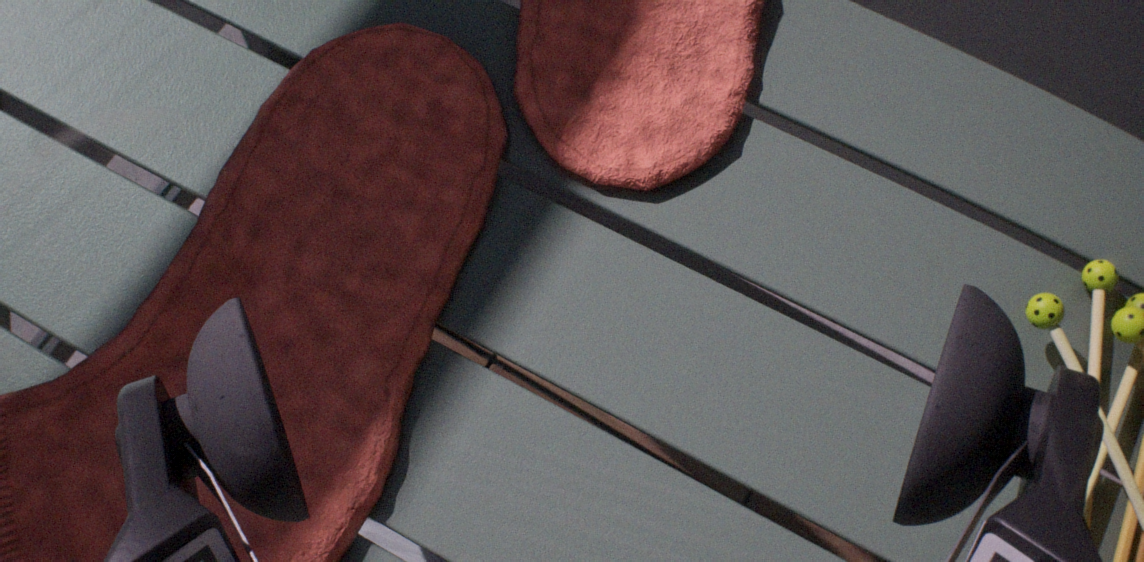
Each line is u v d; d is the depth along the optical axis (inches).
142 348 9.65
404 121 10.84
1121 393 9.85
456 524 9.57
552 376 10.12
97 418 9.62
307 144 10.74
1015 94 11.46
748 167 11.04
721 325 10.36
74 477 9.38
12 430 9.52
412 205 10.55
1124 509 9.73
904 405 10.09
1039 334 10.39
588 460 9.82
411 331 10.03
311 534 9.27
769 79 11.46
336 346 9.90
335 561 9.32
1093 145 11.24
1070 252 10.80
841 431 9.98
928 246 10.73
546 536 9.54
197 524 5.07
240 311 5.94
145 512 5.12
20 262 10.46
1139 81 20.97
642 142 10.88
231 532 9.21
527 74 11.15
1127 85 21.29
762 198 10.90
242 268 10.19
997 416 5.24
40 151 10.94
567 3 11.43
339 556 9.34
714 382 10.13
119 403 5.86
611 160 10.79
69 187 10.79
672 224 10.77
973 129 11.27
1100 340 10.12
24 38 11.48
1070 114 11.38
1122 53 20.63
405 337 10.00
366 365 9.87
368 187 10.59
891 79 11.49
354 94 10.97
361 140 10.76
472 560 9.45
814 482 9.79
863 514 9.68
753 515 9.66
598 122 10.96
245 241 10.32
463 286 10.46
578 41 11.30
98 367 9.59
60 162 10.90
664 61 11.26
